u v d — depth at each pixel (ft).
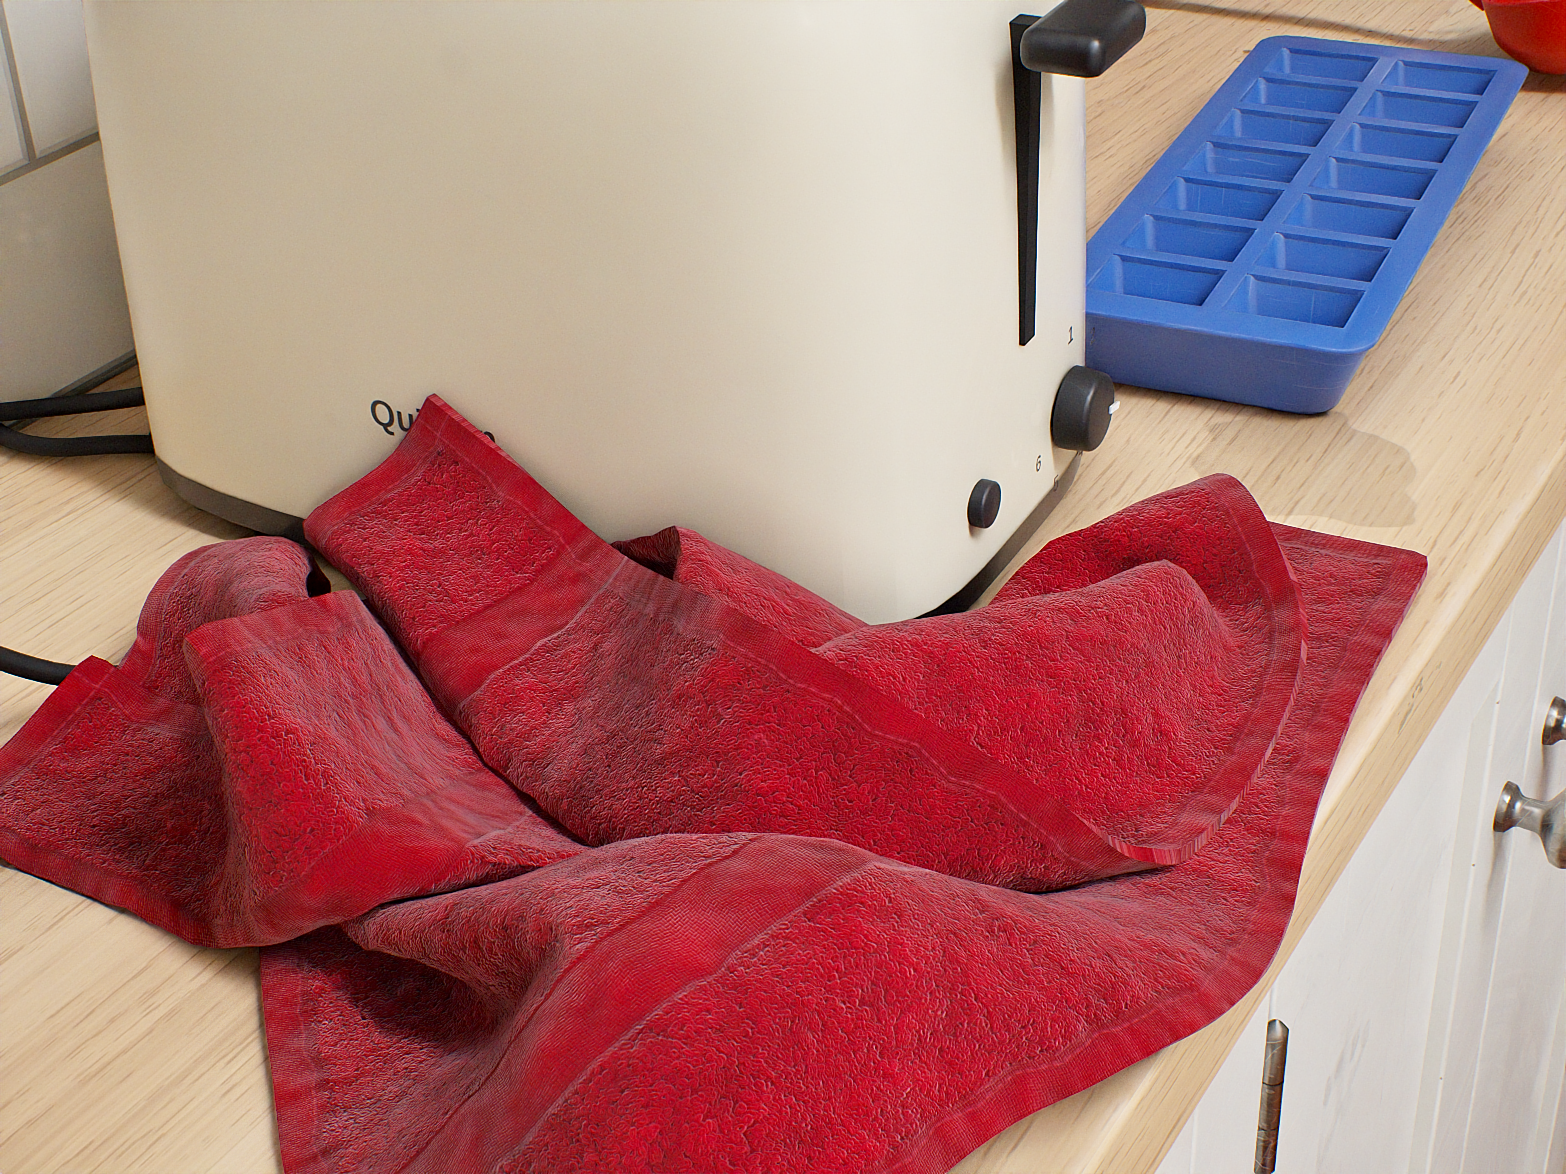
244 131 2.013
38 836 1.865
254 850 1.665
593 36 1.803
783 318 1.861
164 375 2.232
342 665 1.817
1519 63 2.964
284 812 1.656
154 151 2.088
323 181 1.995
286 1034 1.675
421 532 2.027
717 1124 1.409
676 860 1.538
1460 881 2.726
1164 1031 1.575
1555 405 2.416
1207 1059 1.744
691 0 1.763
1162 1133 1.687
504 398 2.013
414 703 1.909
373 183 1.969
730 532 1.976
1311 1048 2.205
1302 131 2.851
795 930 1.482
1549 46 3.083
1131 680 1.881
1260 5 3.512
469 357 2.010
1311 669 2.009
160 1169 1.585
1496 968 3.022
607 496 2.011
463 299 1.982
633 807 1.747
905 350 1.894
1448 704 2.355
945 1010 1.496
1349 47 3.038
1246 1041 1.983
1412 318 2.600
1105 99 3.209
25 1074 1.669
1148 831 1.809
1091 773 1.833
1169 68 3.301
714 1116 1.411
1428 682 2.076
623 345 1.924
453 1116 1.490
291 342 2.105
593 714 1.848
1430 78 2.986
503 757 1.876
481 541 2.017
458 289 1.979
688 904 1.497
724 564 1.903
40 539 2.311
